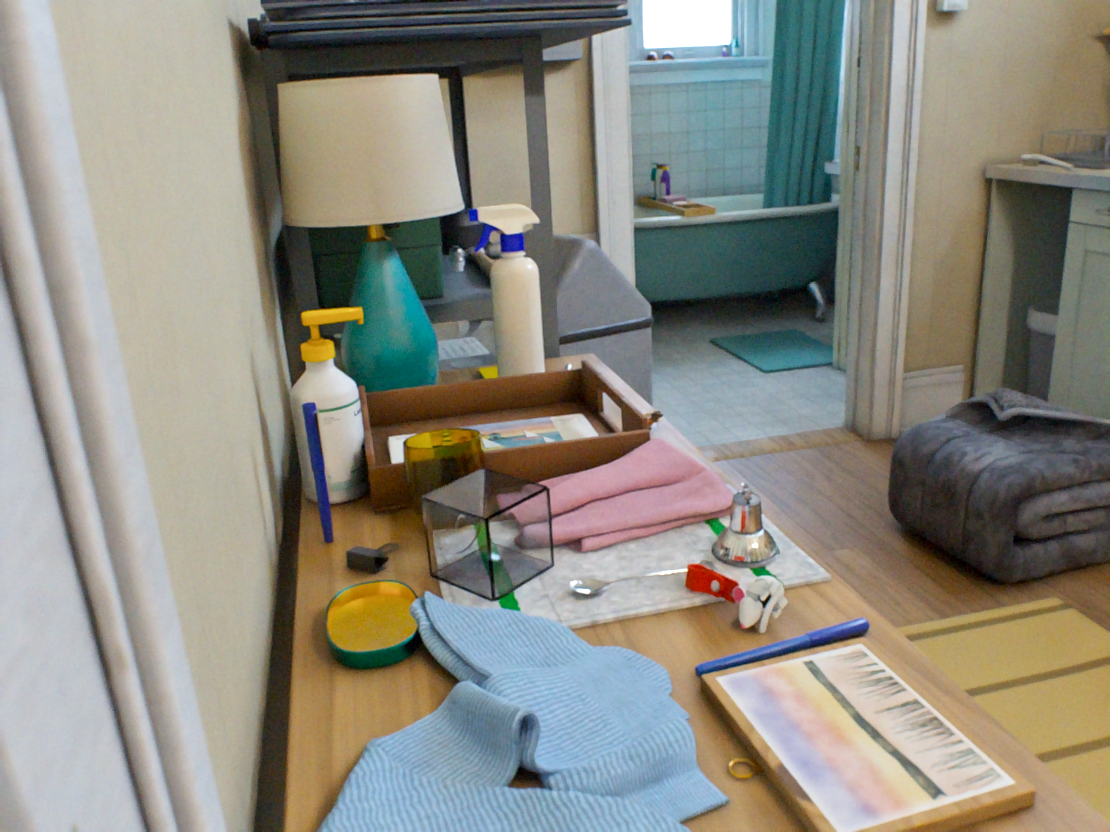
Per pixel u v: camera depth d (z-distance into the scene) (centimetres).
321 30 118.2
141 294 47.0
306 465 97.0
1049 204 308.6
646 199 498.8
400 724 62.5
